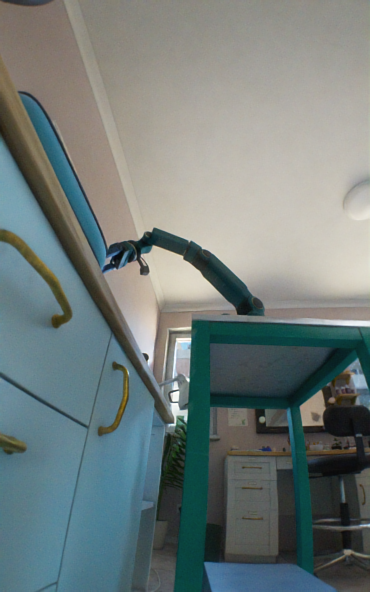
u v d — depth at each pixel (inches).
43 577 8.46
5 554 6.86
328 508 61.67
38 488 9.25
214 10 32.43
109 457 16.63
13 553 7.23
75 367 12.91
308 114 48.26
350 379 88.66
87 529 12.76
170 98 51.32
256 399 29.43
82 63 42.72
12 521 7.55
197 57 42.00
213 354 21.83
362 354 15.20
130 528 19.98
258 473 60.76
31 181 8.92
